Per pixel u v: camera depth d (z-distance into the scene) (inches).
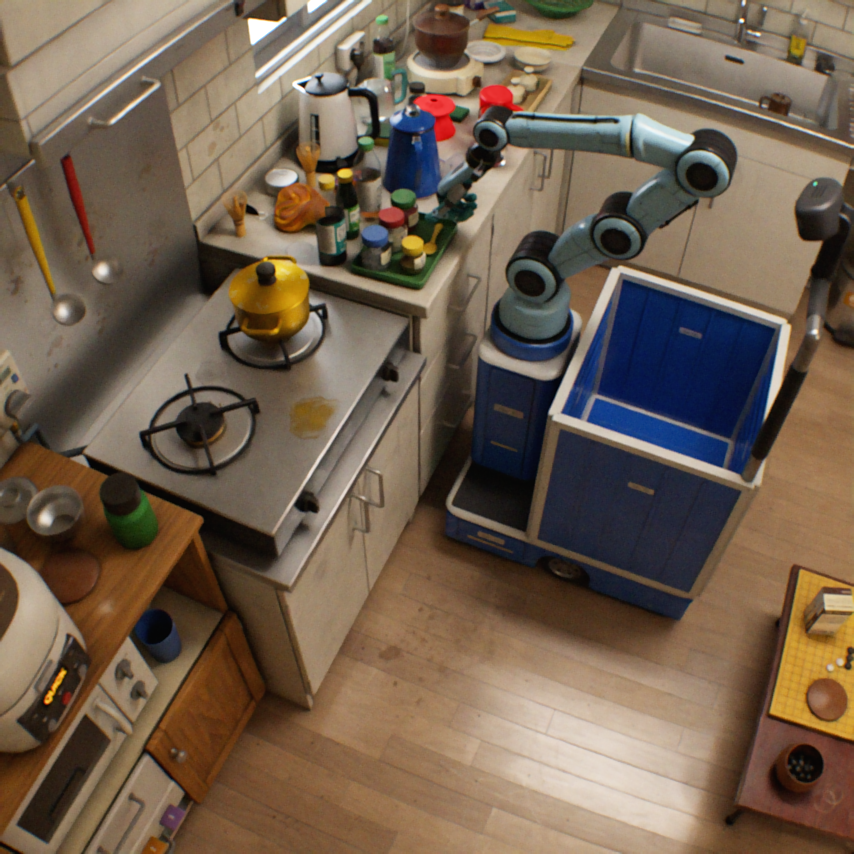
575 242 69.79
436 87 92.55
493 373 80.59
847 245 125.01
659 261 117.85
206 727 71.14
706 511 72.63
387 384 74.03
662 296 84.54
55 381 64.77
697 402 92.96
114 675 57.20
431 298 72.24
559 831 75.52
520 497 91.12
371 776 79.29
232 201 76.01
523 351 78.45
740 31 104.97
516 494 91.37
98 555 56.93
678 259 116.14
